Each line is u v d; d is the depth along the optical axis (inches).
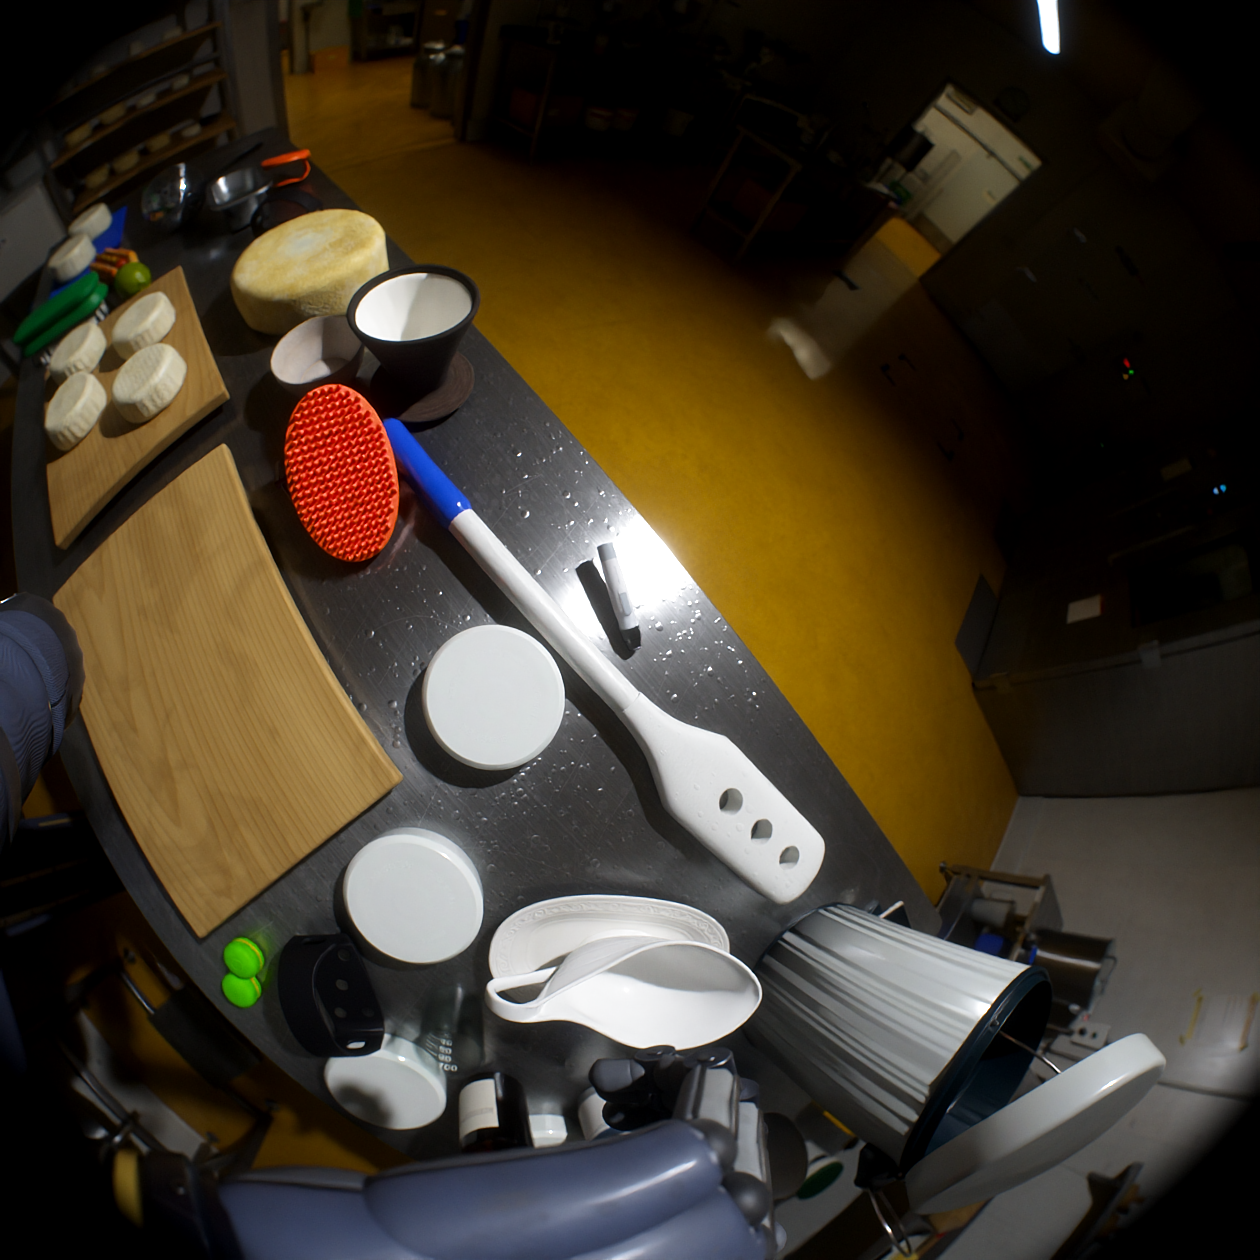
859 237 98.74
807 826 14.87
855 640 64.53
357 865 9.65
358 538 11.89
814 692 59.43
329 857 10.22
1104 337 87.10
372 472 11.75
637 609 15.66
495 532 14.59
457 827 11.92
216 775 8.61
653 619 15.77
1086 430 118.49
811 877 14.34
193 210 10.58
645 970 11.63
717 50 67.22
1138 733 43.14
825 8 48.78
